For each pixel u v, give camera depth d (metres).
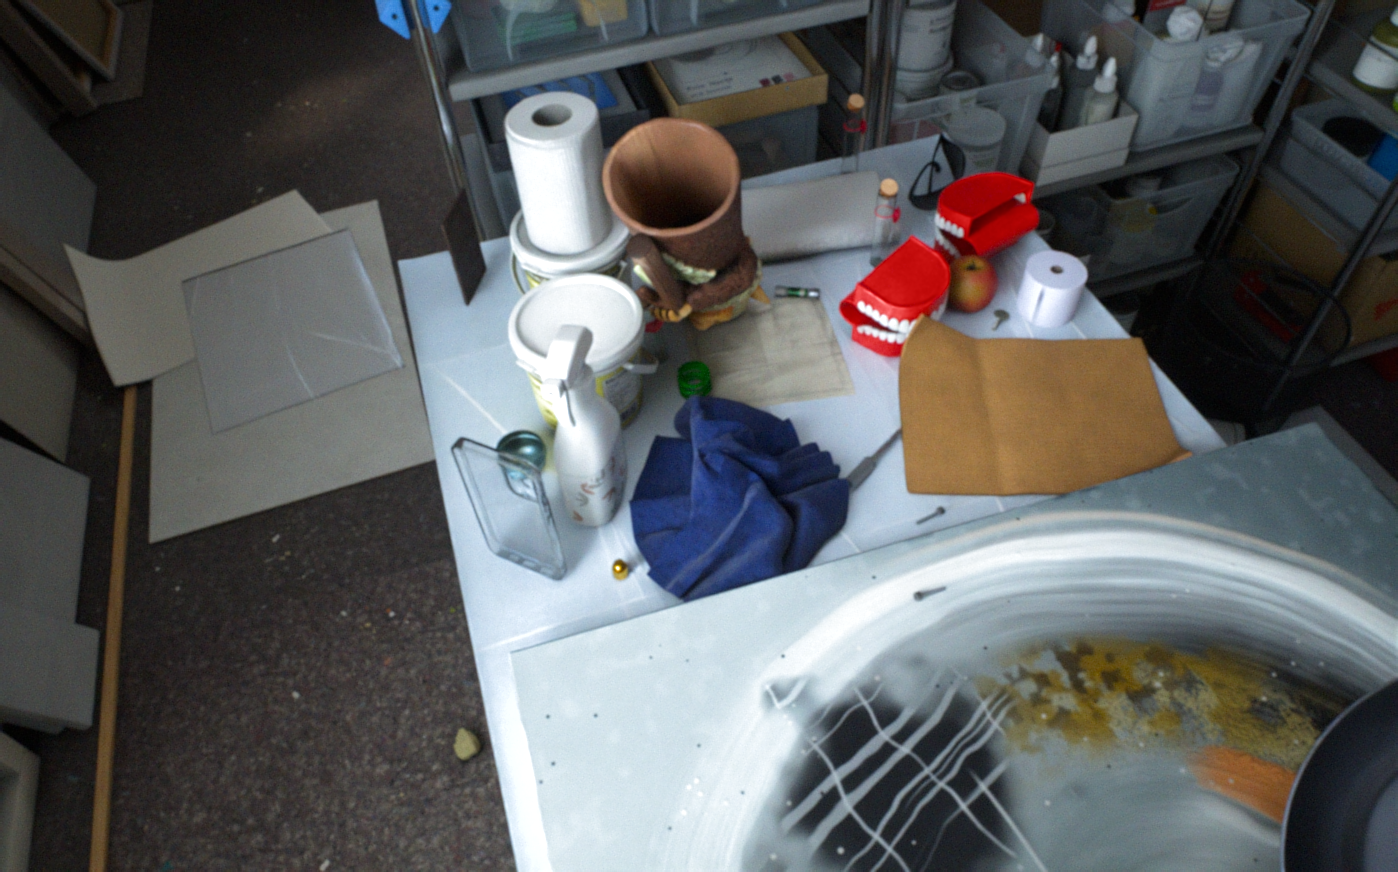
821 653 0.784
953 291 1.066
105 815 1.558
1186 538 0.835
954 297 1.070
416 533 1.909
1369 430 1.953
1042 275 1.043
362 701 1.681
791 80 1.344
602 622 0.863
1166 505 0.860
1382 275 1.754
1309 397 2.018
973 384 1.014
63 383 2.185
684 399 1.031
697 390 1.015
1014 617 0.795
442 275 1.184
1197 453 0.950
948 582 0.820
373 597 1.817
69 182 2.608
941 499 0.930
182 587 1.853
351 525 1.929
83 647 1.737
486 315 1.133
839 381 1.034
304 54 3.195
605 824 0.705
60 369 2.196
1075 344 1.046
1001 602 0.805
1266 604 0.791
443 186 2.664
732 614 0.812
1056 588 0.811
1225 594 0.799
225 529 1.939
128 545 1.925
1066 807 0.695
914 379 1.008
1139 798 0.696
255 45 3.255
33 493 1.880
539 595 0.884
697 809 0.708
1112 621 0.788
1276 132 1.877
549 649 0.799
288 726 1.657
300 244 2.520
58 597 1.800
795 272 1.153
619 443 0.904
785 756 0.730
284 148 2.832
